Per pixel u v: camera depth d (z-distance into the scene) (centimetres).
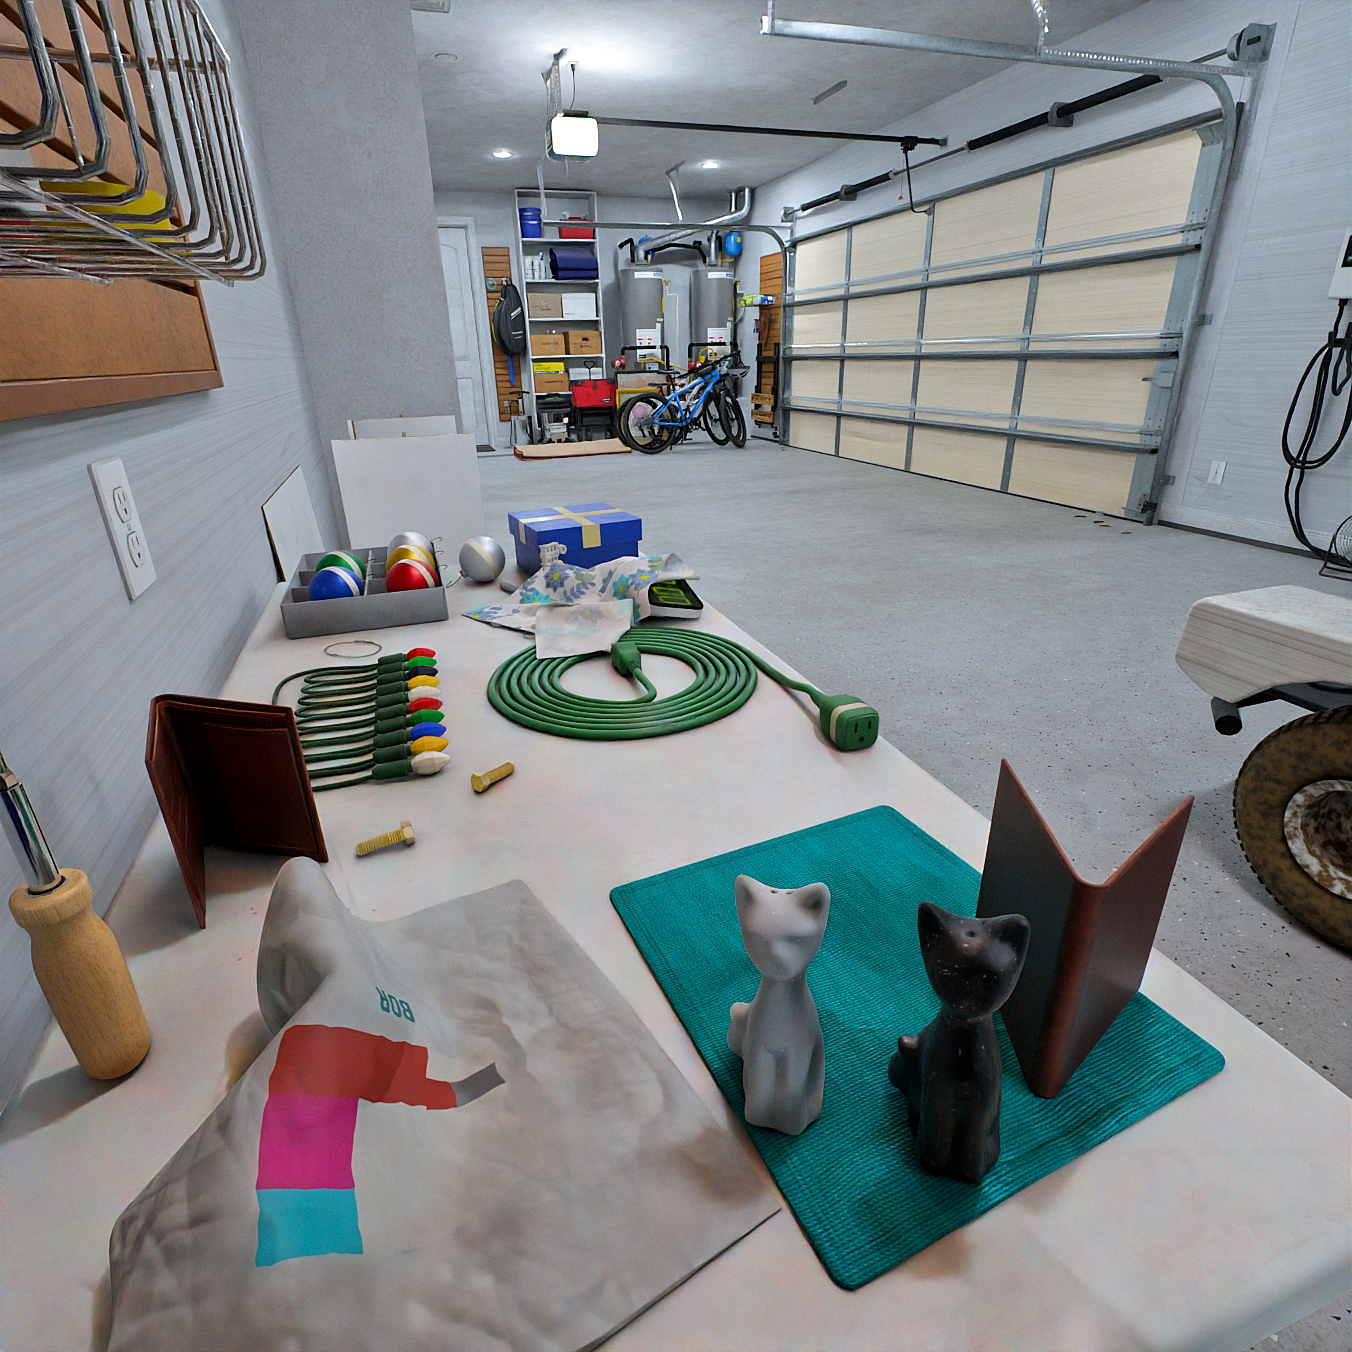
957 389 605.6
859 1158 30.9
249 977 41.3
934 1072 29.1
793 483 641.7
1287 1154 30.9
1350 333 356.8
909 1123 31.9
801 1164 30.8
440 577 99.4
